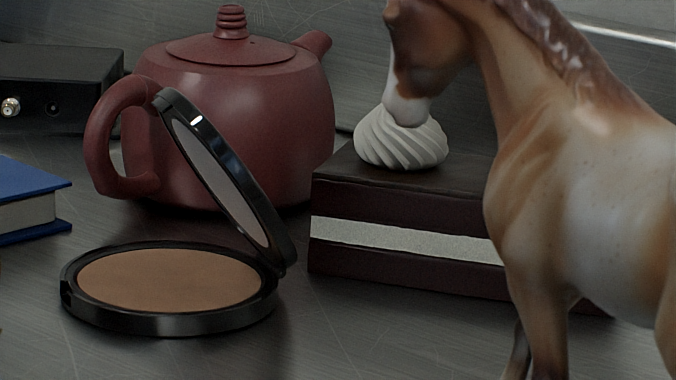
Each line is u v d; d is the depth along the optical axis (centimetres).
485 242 61.8
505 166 42.6
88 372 54.1
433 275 62.7
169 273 61.4
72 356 55.3
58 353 55.5
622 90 40.9
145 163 70.1
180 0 89.1
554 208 41.2
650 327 39.5
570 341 58.9
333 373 55.1
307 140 70.1
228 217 64.1
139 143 70.1
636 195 37.8
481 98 77.8
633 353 58.1
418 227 62.4
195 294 59.5
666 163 37.8
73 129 80.5
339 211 63.1
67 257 64.4
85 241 66.3
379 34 80.9
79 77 80.4
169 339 57.2
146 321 57.1
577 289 42.1
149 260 62.7
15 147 78.4
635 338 59.4
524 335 47.9
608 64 73.1
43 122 80.4
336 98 83.5
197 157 61.1
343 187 62.7
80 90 79.9
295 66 70.5
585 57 41.5
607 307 39.4
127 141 71.1
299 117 69.6
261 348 56.8
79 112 80.2
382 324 59.5
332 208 63.1
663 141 39.0
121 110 67.2
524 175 41.9
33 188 66.0
